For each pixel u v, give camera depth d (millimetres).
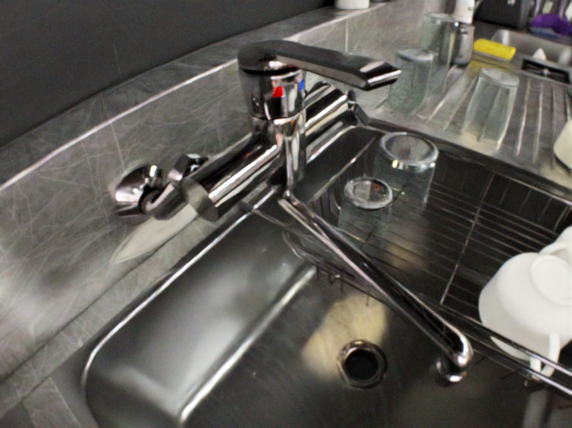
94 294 285
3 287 206
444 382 183
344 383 426
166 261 319
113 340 267
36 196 207
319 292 537
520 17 974
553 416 312
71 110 257
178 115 286
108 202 262
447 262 547
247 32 385
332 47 442
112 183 259
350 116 397
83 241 255
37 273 228
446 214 500
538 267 250
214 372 436
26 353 239
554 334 220
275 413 402
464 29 622
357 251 242
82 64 253
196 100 295
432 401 390
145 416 315
